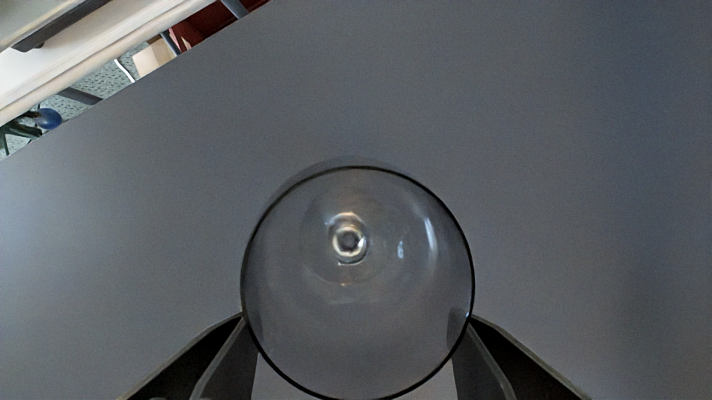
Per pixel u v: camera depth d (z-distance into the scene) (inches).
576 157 13.03
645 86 12.78
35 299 16.60
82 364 15.99
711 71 12.45
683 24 12.68
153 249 15.72
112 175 16.28
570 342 12.71
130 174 16.13
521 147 13.37
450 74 13.97
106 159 16.39
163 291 15.52
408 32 14.34
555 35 13.39
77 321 16.16
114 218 16.14
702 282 12.14
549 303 12.90
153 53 46.11
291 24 15.22
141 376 15.47
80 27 18.70
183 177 15.67
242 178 15.20
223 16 47.97
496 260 13.29
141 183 16.01
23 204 17.02
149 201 15.89
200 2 18.98
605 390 12.44
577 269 12.81
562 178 13.07
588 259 12.77
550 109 13.27
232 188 15.25
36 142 17.10
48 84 19.92
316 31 15.01
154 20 18.96
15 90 19.33
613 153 12.83
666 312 12.27
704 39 12.54
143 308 15.64
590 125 13.01
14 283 16.85
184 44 41.73
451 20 14.08
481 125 13.66
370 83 14.49
